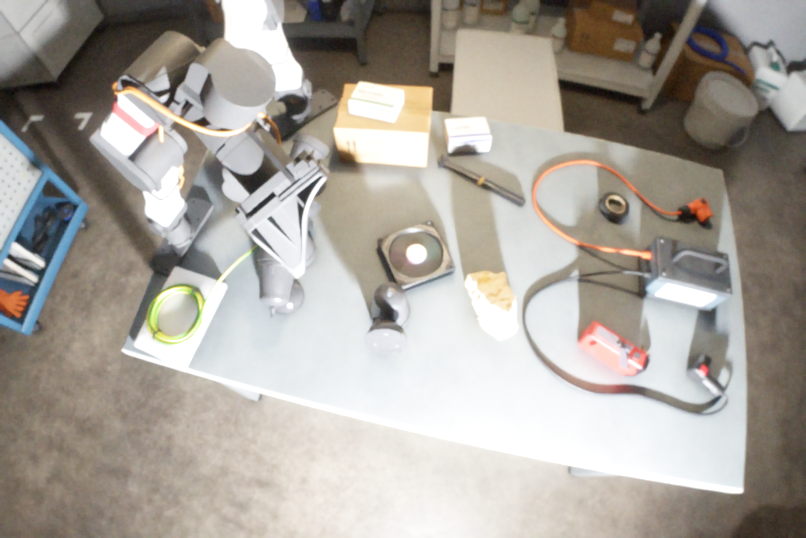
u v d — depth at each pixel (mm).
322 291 876
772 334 1289
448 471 1409
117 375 1777
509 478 1359
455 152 936
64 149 2414
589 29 1635
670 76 1714
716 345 676
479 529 1319
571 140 897
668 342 702
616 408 685
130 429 1679
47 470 1680
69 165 2343
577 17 1640
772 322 1304
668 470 625
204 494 1533
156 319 898
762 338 1296
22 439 1756
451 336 795
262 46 767
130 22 2856
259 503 1488
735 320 681
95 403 1750
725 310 693
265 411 1606
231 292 915
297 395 810
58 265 1901
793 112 1477
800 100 1409
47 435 1739
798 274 1333
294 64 878
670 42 1673
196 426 1634
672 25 1630
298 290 862
